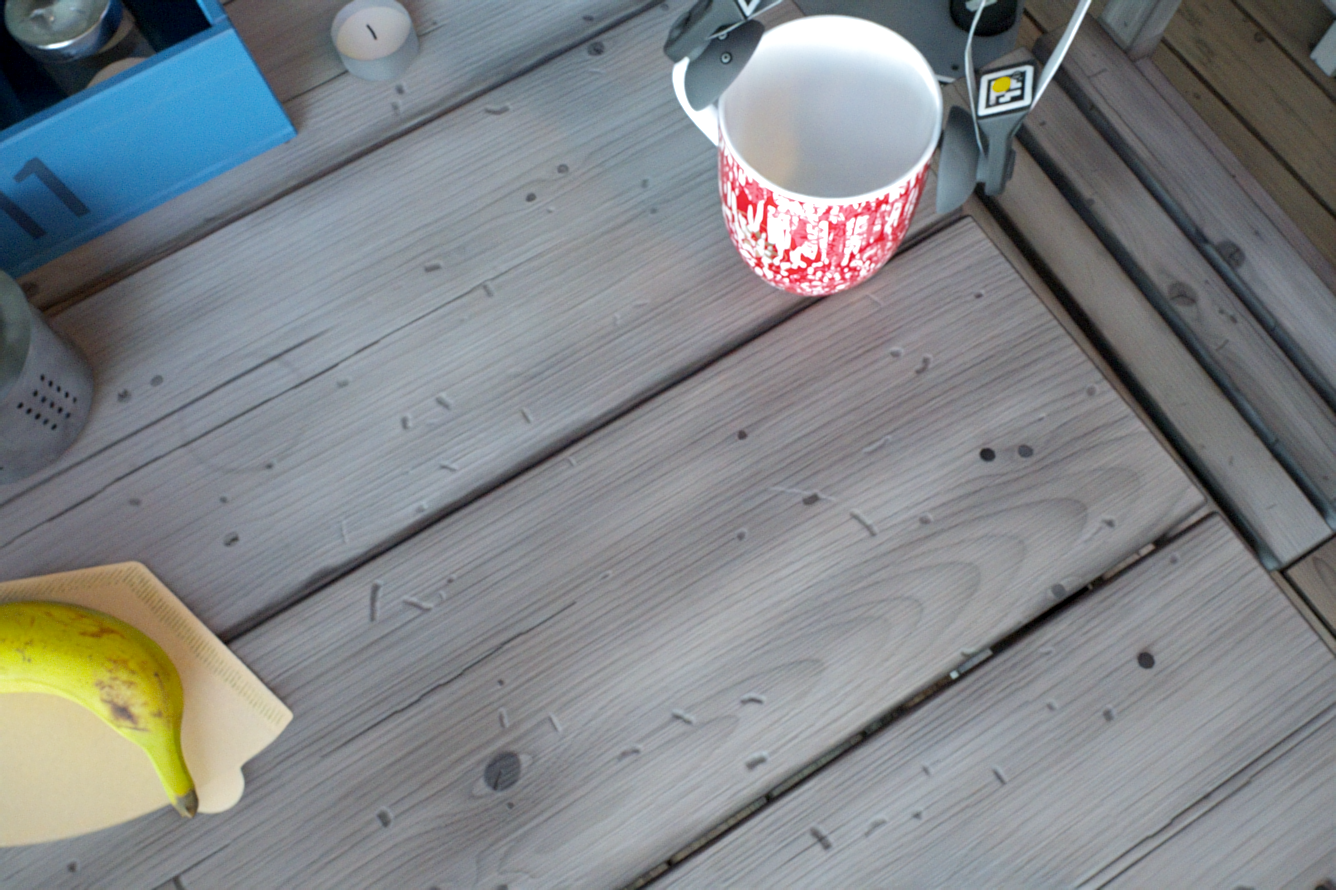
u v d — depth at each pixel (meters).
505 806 0.429
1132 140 0.871
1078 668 0.440
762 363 0.489
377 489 0.475
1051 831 0.420
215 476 0.479
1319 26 1.455
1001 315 0.493
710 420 0.480
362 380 0.493
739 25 0.412
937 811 0.424
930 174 0.520
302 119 0.539
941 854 0.419
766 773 0.430
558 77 0.544
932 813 0.424
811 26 0.441
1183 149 0.867
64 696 0.434
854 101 0.480
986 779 0.427
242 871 0.424
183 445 0.485
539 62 0.553
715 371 0.488
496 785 0.432
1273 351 0.807
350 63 0.536
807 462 0.472
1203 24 1.460
